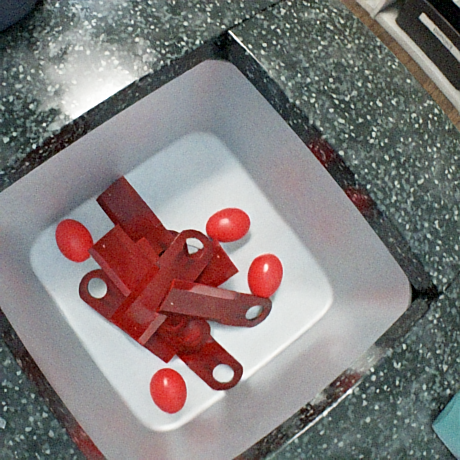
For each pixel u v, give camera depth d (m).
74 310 0.478
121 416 0.402
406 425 0.256
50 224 0.503
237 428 0.342
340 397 0.266
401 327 0.294
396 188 0.311
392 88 0.339
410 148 0.322
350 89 0.337
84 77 0.338
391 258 0.341
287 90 0.335
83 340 0.468
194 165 0.531
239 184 0.524
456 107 1.356
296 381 0.357
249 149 0.482
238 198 0.519
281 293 0.485
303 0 0.366
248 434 0.317
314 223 0.445
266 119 0.402
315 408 0.277
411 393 0.263
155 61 0.342
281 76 0.339
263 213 0.514
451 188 0.312
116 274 0.455
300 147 0.377
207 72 0.407
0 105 0.331
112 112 0.357
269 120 0.398
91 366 0.438
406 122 0.329
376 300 0.377
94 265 0.494
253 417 0.344
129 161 0.497
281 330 0.472
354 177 0.318
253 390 0.407
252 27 0.354
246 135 0.466
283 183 0.456
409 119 0.330
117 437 0.347
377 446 0.252
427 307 0.287
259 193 0.521
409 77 0.343
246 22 0.356
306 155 0.376
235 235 0.468
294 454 0.253
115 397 0.432
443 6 1.388
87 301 0.467
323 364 0.351
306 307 0.480
